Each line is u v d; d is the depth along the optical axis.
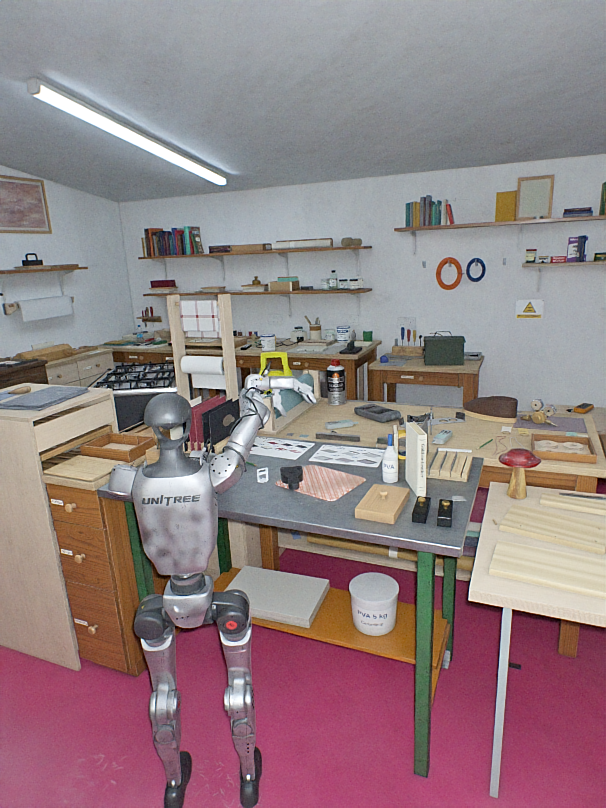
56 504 2.024
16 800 1.728
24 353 4.132
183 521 1.380
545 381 4.181
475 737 1.873
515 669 2.163
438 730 1.907
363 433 2.438
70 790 1.752
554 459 2.033
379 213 4.312
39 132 3.384
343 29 2.183
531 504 1.897
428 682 1.630
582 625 2.392
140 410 3.499
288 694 2.093
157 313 5.420
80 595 2.124
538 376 4.190
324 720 1.969
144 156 3.825
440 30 2.181
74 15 2.112
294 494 1.785
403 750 1.837
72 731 1.973
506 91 2.720
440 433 2.321
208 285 5.103
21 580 2.238
